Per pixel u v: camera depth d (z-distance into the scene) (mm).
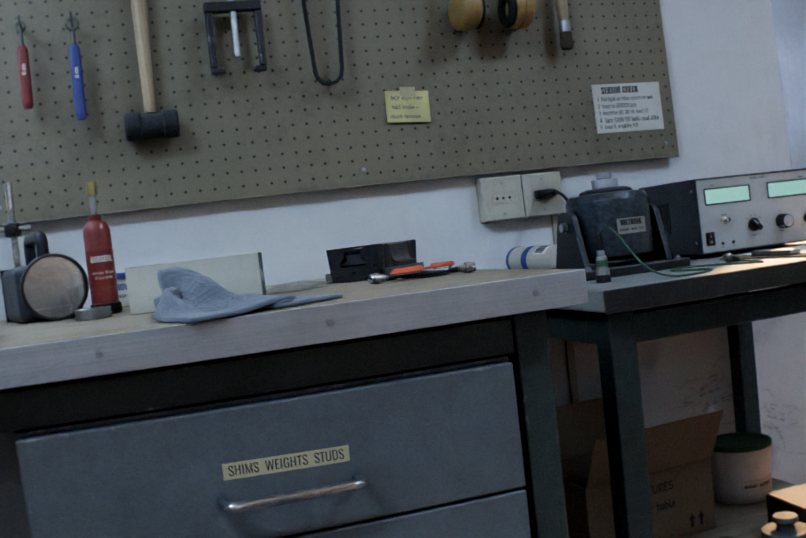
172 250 1585
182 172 1563
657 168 1875
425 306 921
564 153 1781
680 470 1532
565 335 1314
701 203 1527
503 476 979
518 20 1664
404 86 1682
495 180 1733
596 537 1474
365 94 1660
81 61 1509
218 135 1581
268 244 1636
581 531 1495
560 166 1779
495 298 943
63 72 1501
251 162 1599
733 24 1933
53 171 1498
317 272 1663
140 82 1540
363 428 931
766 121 1960
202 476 883
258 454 899
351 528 929
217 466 887
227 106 1585
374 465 935
